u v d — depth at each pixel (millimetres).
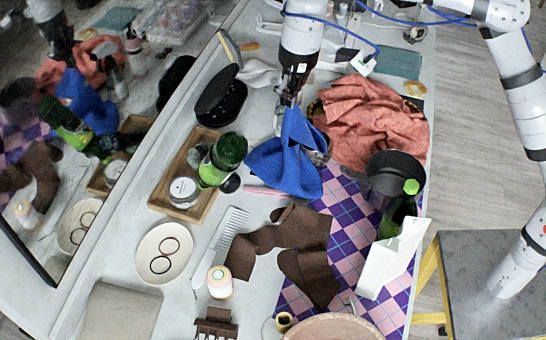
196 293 874
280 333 819
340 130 1118
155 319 819
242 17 1397
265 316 845
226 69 1207
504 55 684
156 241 943
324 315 758
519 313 915
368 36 1440
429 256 1123
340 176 1060
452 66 2758
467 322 911
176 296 868
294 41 758
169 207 1000
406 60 1348
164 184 1040
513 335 881
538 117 660
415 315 1505
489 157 2257
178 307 853
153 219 983
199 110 1125
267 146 1100
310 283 882
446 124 2407
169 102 1077
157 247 934
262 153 1078
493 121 2437
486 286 966
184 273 901
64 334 769
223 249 936
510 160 2245
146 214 991
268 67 1276
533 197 2085
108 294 845
